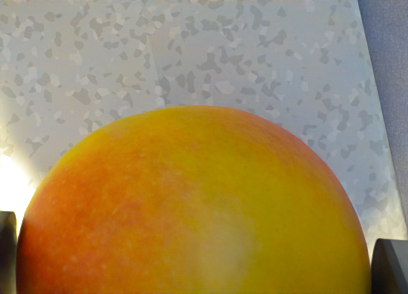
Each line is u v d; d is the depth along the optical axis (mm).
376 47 967
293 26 176
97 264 123
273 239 123
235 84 177
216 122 137
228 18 176
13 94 178
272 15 176
